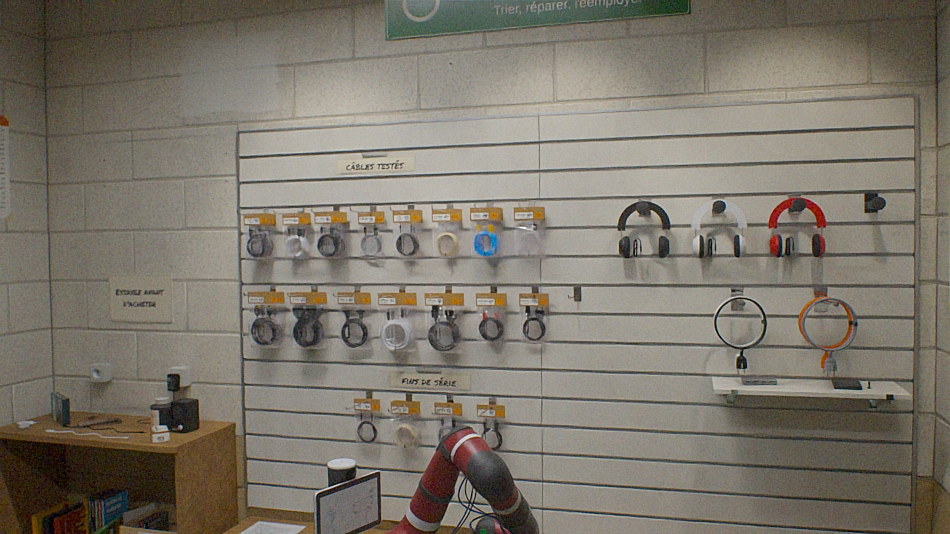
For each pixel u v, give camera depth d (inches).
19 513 121.27
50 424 120.41
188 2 121.38
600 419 104.98
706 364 100.93
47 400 129.85
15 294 123.66
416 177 111.56
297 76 116.58
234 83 119.50
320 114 115.74
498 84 108.11
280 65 117.44
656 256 102.72
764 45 98.40
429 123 110.21
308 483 117.48
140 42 124.07
